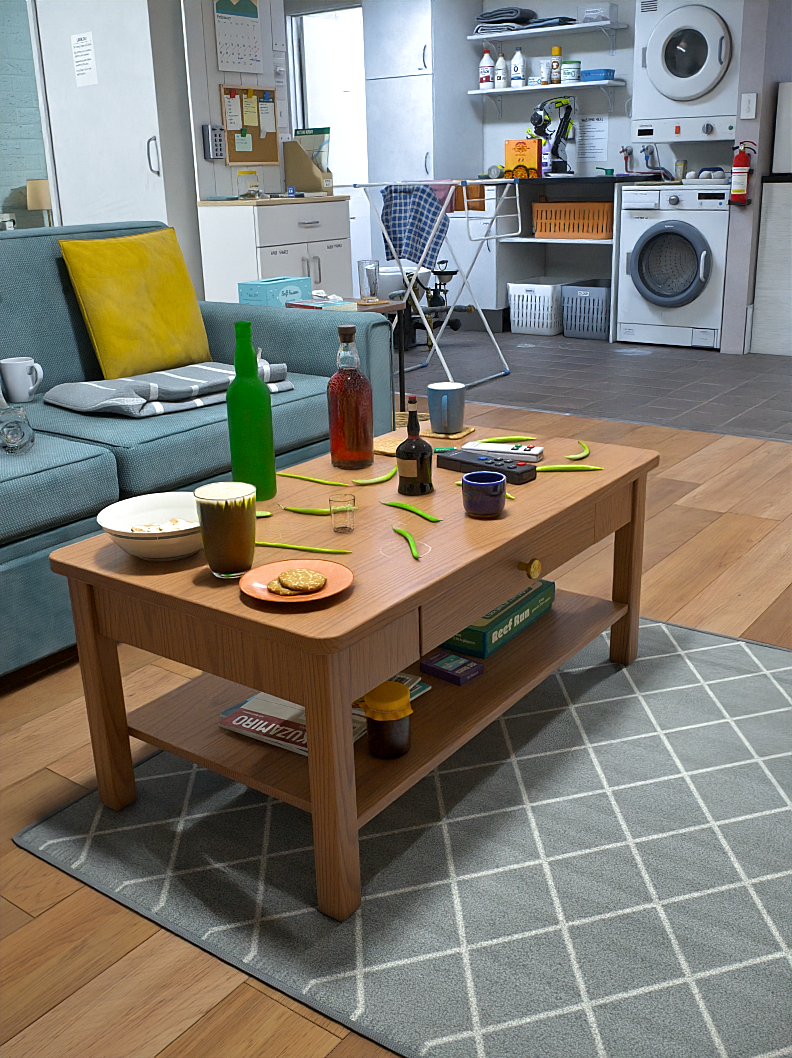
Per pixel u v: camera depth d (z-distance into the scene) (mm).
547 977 1279
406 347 5861
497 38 6251
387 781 1463
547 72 6096
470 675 1740
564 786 1675
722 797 1630
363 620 1264
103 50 4363
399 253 4734
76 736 1879
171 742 1580
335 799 1319
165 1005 1258
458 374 5103
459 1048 1177
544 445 2033
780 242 5222
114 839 1571
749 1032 1184
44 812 1654
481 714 1636
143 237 2829
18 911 1428
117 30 4281
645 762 1735
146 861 1519
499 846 1530
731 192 5140
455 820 1596
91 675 1570
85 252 2678
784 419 4035
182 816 1624
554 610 2011
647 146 6028
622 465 1882
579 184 6326
